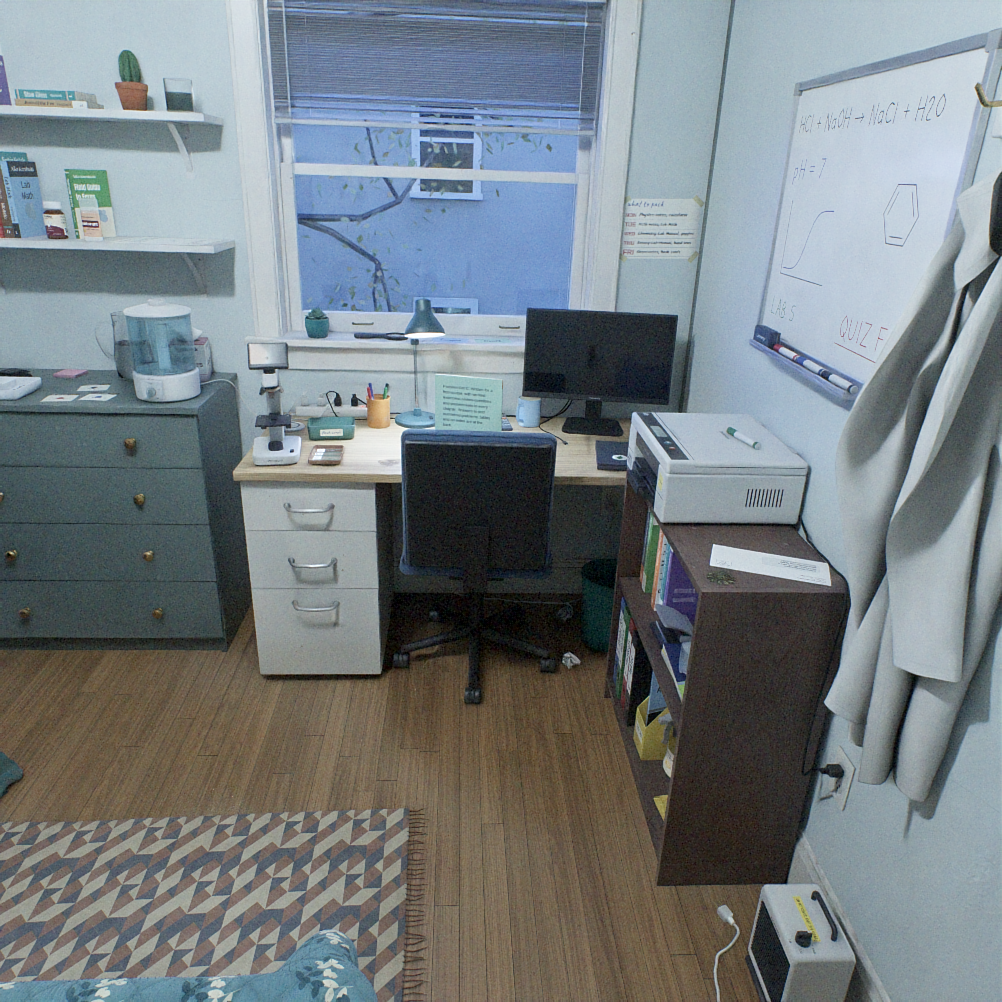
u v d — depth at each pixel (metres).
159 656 2.607
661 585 2.086
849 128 1.601
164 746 2.205
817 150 1.743
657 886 1.823
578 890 1.805
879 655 1.303
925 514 1.204
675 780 1.698
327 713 2.363
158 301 2.253
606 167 2.489
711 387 2.472
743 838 1.777
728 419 2.061
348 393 2.748
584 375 2.606
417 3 2.323
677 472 1.748
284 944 1.647
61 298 2.575
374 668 2.493
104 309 2.595
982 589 1.137
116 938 1.647
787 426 1.902
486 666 2.616
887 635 1.290
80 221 2.358
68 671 2.514
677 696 1.779
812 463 1.767
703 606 1.526
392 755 2.202
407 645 2.570
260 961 1.610
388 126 2.446
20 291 2.560
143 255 2.535
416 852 1.886
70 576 2.480
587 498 2.954
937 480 1.180
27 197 2.352
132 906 1.718
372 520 2.289
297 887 1.778
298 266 2.668
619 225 2.554
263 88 2.363
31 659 2.568
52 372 2.594
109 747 2.194
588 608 2.688
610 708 2.431
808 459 1.787
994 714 1.164
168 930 1.668
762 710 1.635
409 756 2.201
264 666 2.470
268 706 2.384
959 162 1.248
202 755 2.177
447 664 2.620
